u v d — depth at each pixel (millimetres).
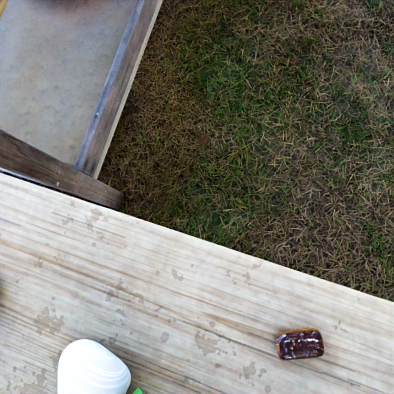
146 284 229
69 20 865
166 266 230
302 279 218
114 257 235
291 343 201
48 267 239
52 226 244
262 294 219
